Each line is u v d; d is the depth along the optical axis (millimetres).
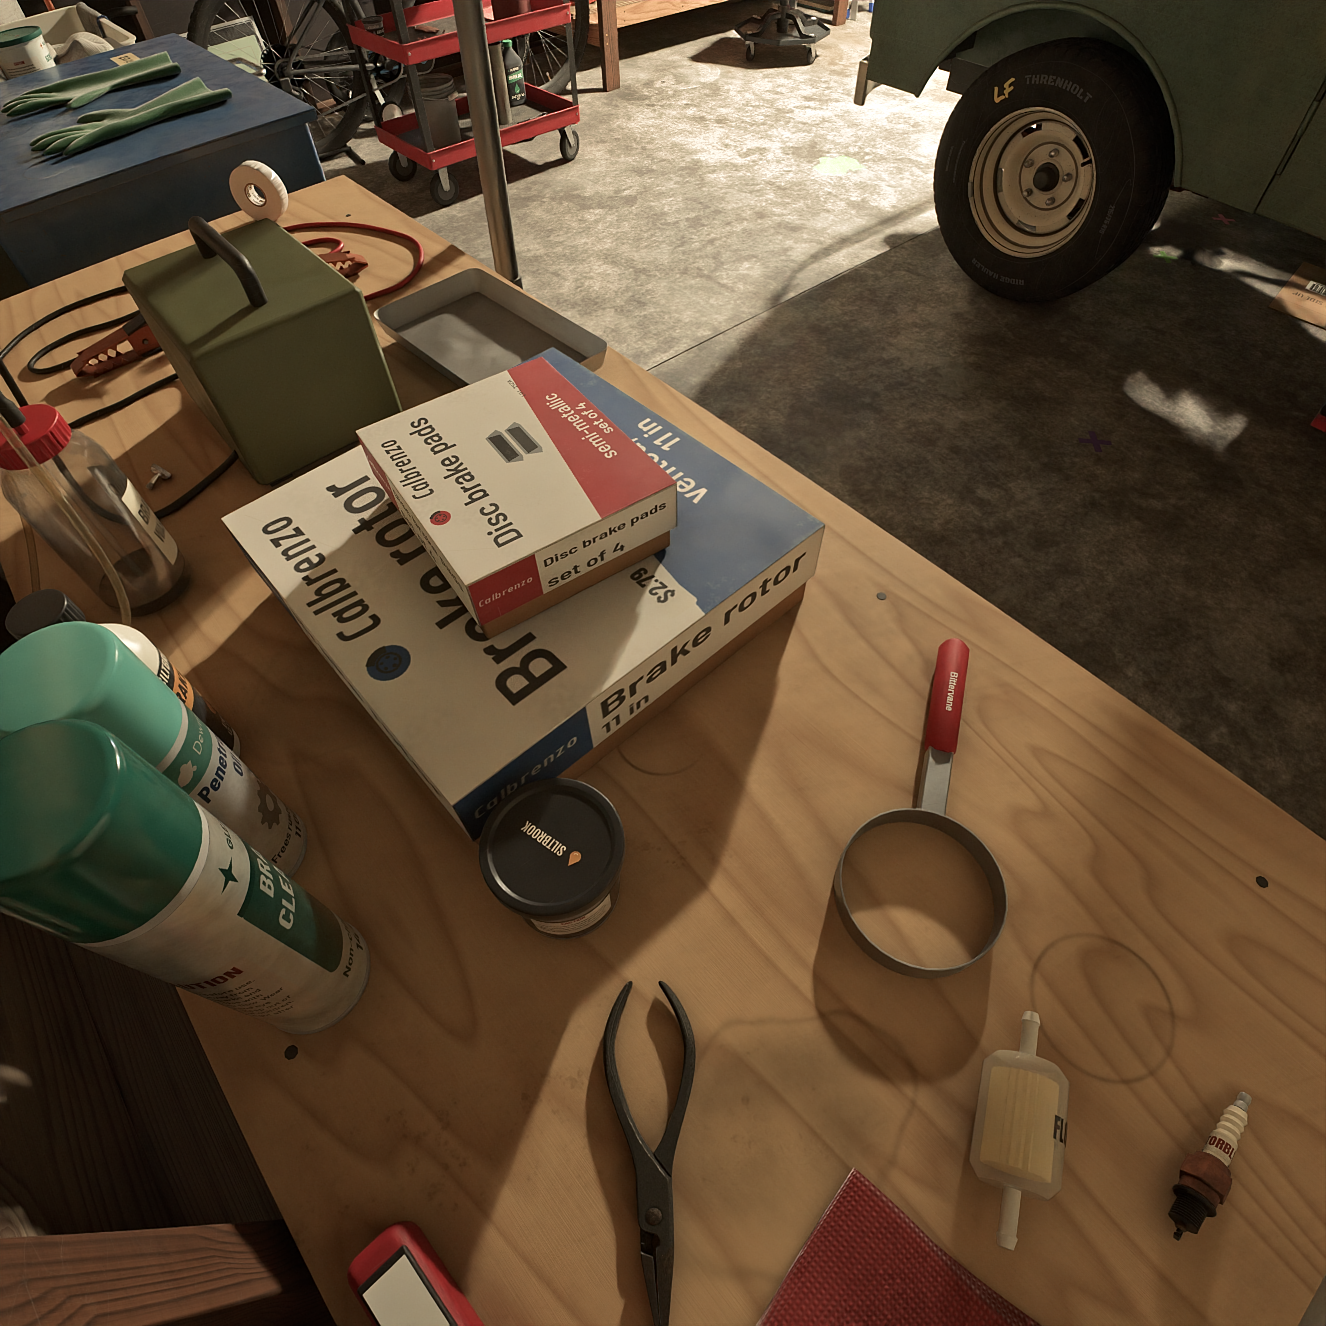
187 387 703
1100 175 1990
